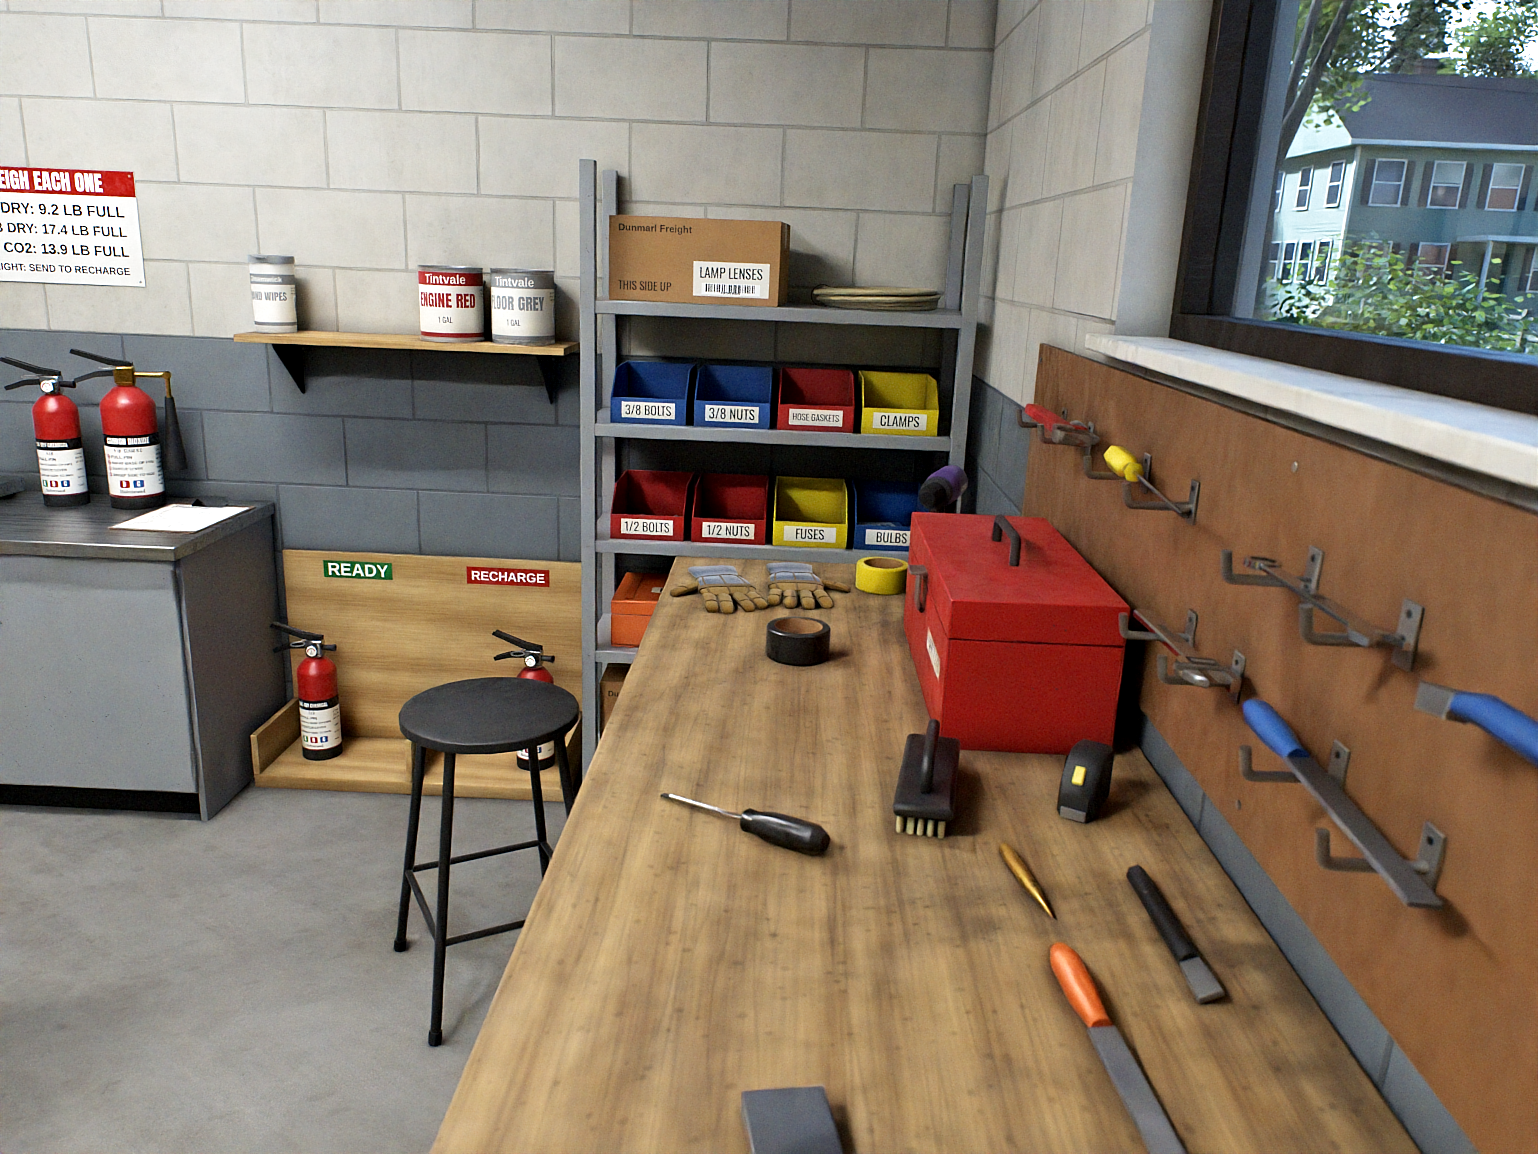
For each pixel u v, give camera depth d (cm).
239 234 306.2
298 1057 213.5
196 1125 196.2
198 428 320.8
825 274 305.0
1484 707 64.1
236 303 311.1
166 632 281.9
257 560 319.3
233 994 230.5
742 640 181.3
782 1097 80.1
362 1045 217.4
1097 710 141.6
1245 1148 79.9
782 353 310.9
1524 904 68.9
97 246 307.6
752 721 149.8
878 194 299.1
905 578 210.3
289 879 272.7
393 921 257.5
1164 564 137.1
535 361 313.3
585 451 282.3
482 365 314.0
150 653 283.6
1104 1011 91.2
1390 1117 83.4
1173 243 164.4
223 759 304.8
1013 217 251.8
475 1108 80.6
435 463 321.8
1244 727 111.5
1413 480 83.3
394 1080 208.7
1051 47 220.4
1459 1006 74.9
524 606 330.5
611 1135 78.7
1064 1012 93.7
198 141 300.0
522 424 318.1
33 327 314.4
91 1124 195.5
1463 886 75.1
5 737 290.9
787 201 300.2
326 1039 218.7
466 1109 80.5
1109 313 171.2
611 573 324.4
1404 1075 83.4
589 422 280.3
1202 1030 92.2
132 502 308.6
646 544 288.5
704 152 297.4
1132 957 101.6
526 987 94.1
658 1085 83.6
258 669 322.9
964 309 270.6
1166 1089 85.3
